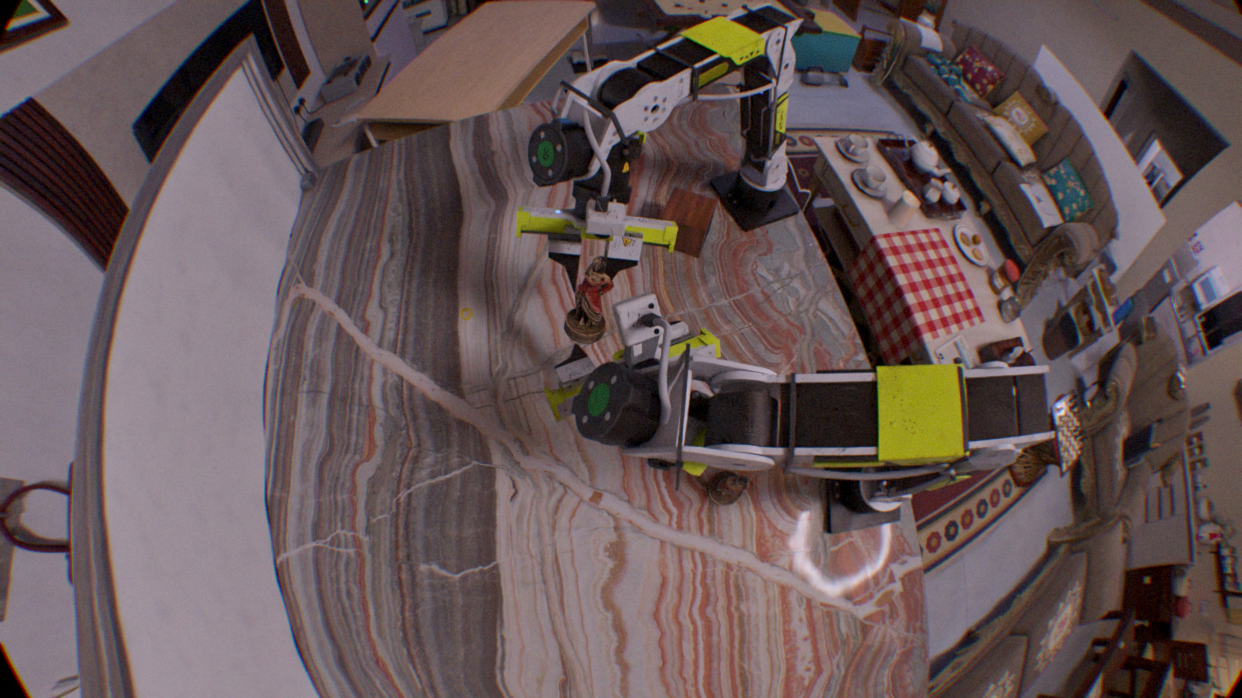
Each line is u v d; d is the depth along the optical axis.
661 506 0.634
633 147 0.428
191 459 0.394
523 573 0.589
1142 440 0.618
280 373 0.707
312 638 0.493
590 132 0.367
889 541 0.596
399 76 1.199
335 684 0.454
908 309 1.174
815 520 0.619
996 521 1.269
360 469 0.642
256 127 0.632
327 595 0.540
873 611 0.546
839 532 0.595
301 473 0.629
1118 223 0.985
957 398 0.250
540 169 0.411
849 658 0.513
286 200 0.820
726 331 0.748
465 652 0.527
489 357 0.727
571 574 0.591
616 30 2.564
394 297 0.774
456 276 0.791
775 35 0.410
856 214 1.388
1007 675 0.557
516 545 0.606
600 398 0.334
